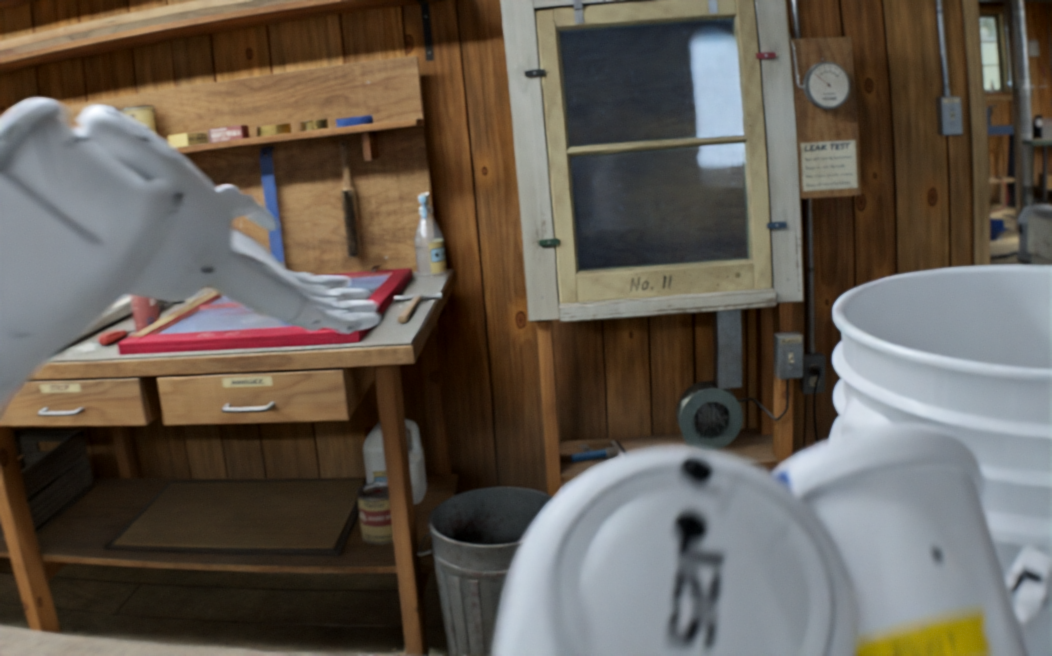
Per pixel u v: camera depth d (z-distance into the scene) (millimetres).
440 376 2528
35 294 384
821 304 2461
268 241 2617
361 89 2490
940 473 202
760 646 167
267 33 2611
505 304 2628
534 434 2682
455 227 2613
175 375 1837
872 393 474
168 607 2405
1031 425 380
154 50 2677
